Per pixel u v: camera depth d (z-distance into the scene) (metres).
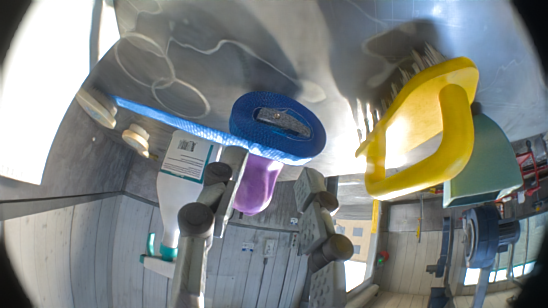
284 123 0.145
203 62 0.130
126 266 0.943
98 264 0.513
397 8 0.055
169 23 0.089
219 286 1.483
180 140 0.267
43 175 0.129
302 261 2.340
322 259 0.056
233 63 0.129
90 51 0.063
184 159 0.255
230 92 0.168
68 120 0.206
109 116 0.207
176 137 0.270
